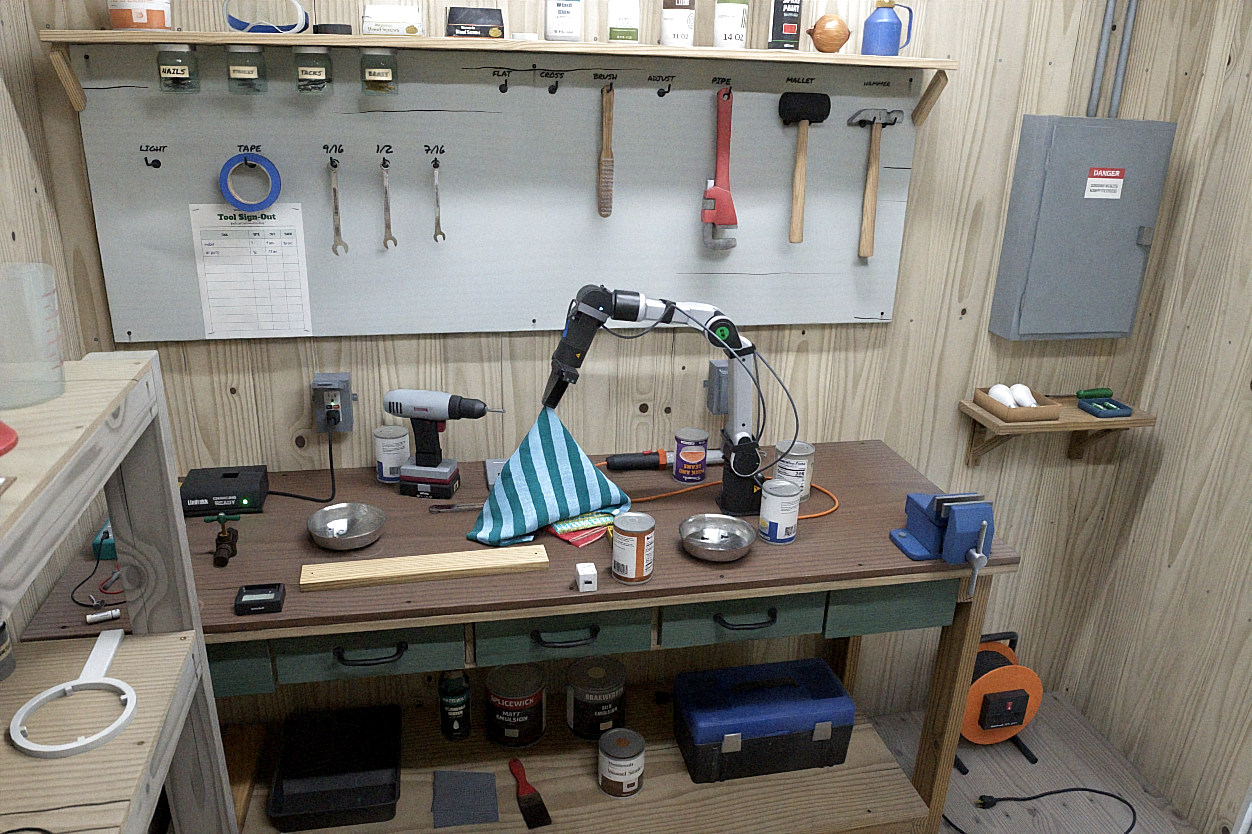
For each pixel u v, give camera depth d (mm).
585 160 1923
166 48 1585
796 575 1699
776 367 2223
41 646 1277
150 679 1221
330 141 1805
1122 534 2535
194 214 1798
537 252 1971
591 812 2034
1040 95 2114
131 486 1239
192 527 1793
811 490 2052
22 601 1550
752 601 1750
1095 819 2327
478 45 1671
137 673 1231
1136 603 2490
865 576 1729
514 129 1870
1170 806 2373
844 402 2298
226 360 1944
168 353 1913
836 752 2178
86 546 1706
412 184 1867
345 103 1785
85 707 1160
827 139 2015
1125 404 2374
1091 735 2639
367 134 1814
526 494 1789
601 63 1859
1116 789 2431
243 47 1611
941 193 2151
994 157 2146
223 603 1545
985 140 2126
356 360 2003
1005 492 2507
